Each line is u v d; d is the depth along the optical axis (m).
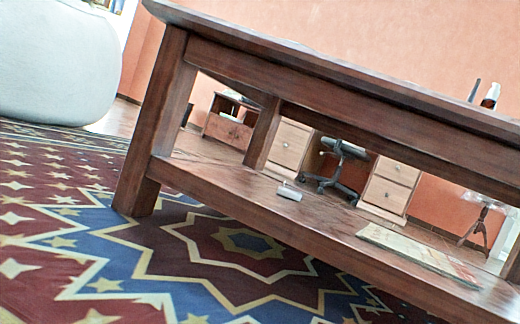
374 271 0.498
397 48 2.709
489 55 2.551
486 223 2.602
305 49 0.485
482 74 2.568
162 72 0.564
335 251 0.511
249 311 0.451
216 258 0.573
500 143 0.453
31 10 0.842
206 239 0.638
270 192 0.708
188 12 0.514
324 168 2.892
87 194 0.621
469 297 0.488
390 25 2.715
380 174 2.199
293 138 2.331
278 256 0.704
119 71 1.216
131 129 1.643
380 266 0.496
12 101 0.871
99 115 1.178
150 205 0.629
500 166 0.454
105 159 0.905
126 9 3.092
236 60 0.540
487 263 2.088
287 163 2.349
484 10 2.547
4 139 0.737
